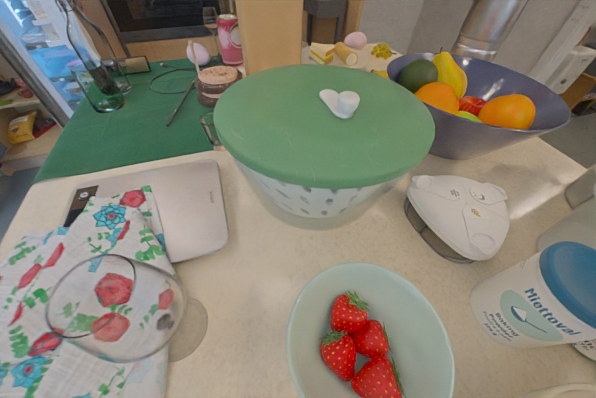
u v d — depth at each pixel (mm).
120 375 192
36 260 255
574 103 2166
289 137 200
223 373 204
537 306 174
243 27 461
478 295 238
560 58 1397
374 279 218
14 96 1526
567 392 153
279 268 273
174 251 262
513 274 202
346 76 286
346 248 292
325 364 196
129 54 1358
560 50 1343
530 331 186
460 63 448
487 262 282
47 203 326
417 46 2378
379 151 196
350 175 182
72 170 368
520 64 1569
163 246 264
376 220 322
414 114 236
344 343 185
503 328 208
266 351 217
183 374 203
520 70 1578
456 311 244
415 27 2339
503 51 1649
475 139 312
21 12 1188
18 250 274
